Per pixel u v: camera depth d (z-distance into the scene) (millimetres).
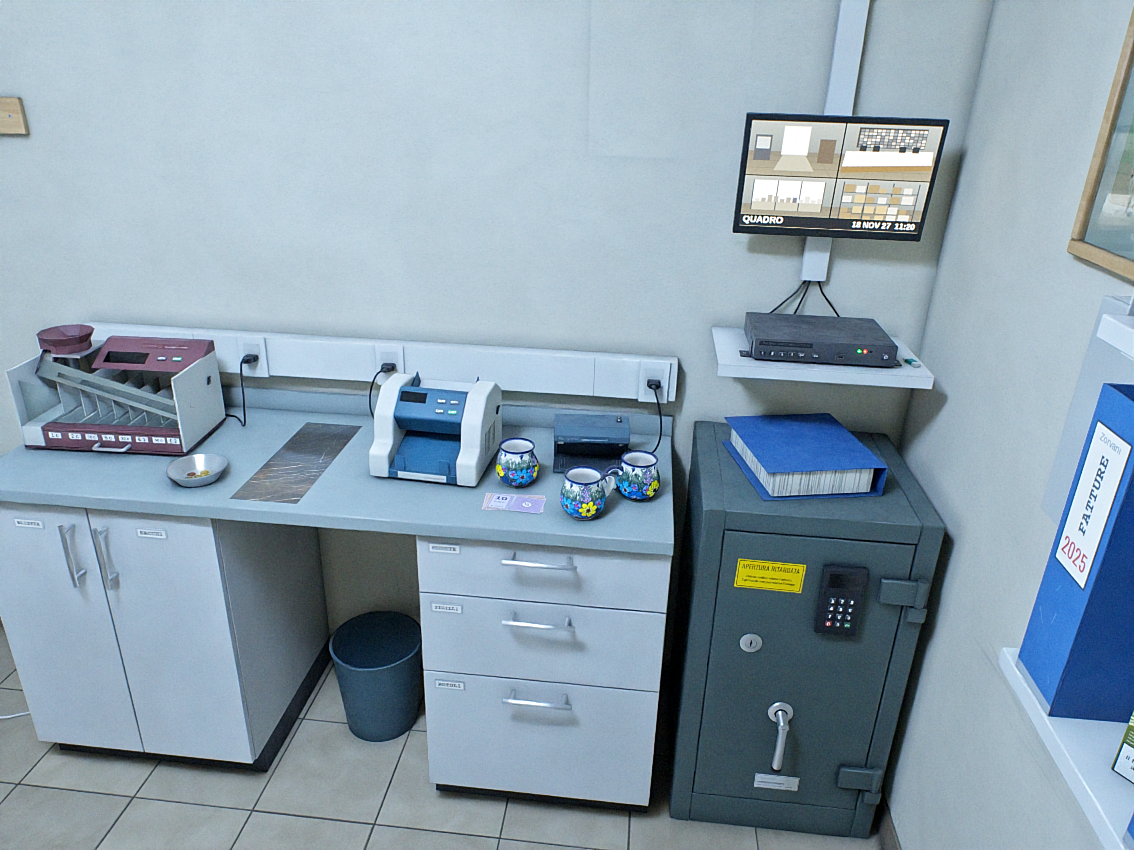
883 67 1842
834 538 1775
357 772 2264
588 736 2003
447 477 1927
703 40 1859
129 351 2108
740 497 1826
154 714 2130
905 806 1972
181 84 2020
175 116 2053
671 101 1917
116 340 2131
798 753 2018
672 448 2273
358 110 2000
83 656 2074
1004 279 1623
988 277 1699
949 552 1807
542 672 1938
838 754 2006
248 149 2066
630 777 2042
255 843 2050
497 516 1816
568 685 1946
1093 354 1138
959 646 1720
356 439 2168
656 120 1937
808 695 1945
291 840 2060
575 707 1970
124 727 2161
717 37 1853
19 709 2446
